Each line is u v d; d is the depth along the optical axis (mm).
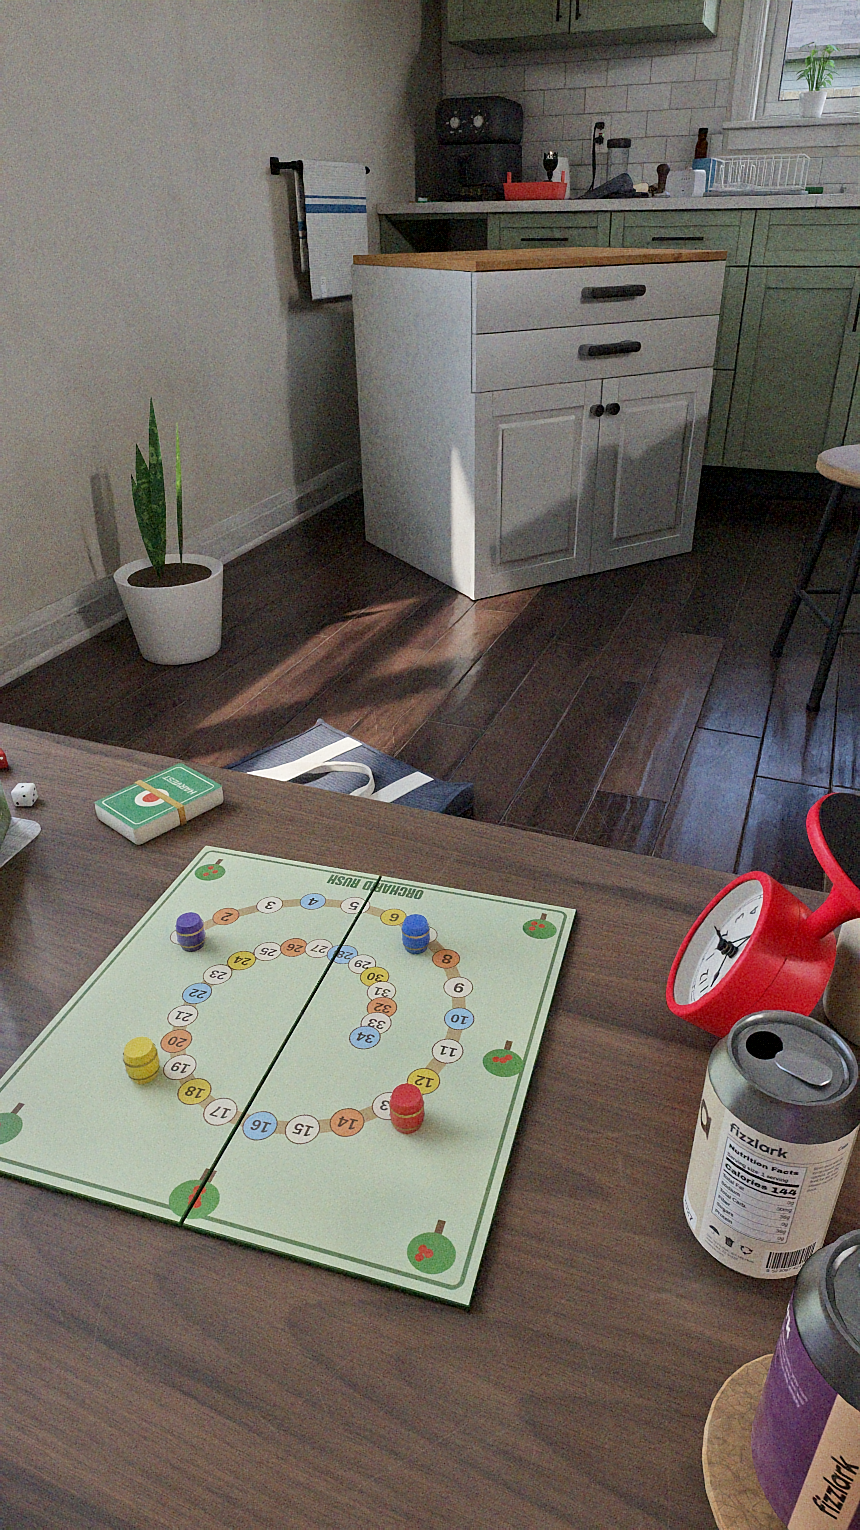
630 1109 534
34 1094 544
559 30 3098
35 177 1933
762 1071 406
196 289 2465
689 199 2921
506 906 686
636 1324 431
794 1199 407
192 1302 442
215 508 2712
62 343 2076
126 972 631
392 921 673
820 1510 330
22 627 2101
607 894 702
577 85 3419
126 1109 534
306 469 3150
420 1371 415
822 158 3258
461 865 736
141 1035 582
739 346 3084
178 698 1989
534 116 3515
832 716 1879
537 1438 391
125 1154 508
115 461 2296
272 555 2820
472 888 711
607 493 2538
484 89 3533
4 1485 379
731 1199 421
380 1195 485
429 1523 366
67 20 1938
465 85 3550
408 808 808
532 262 2142
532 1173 499
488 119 3221
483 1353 421
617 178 3064
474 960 637
